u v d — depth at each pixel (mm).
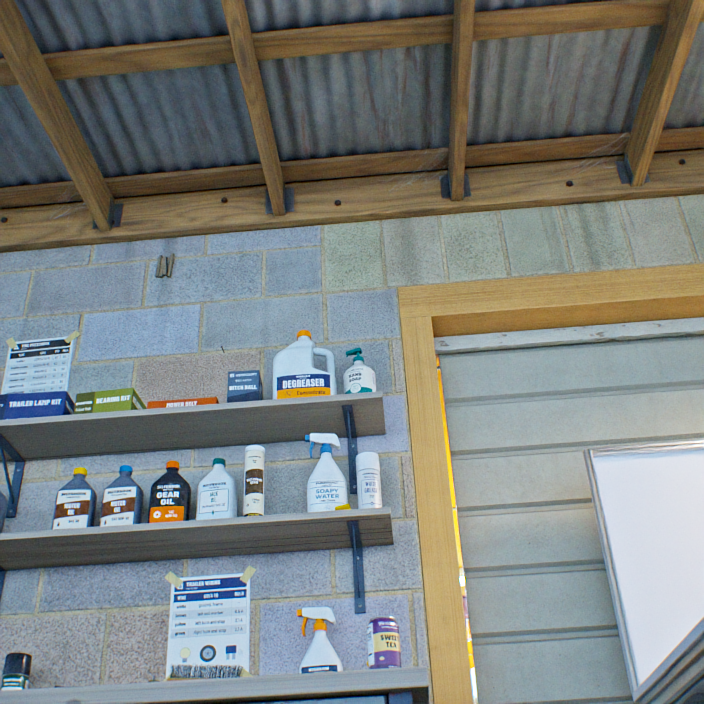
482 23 2458
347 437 2533
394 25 2451
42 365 2773
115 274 2953
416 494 2433
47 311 2891
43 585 2374
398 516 2399
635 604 2164
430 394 2603
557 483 2574
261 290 2868
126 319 2846
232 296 2862
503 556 2468
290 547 2339
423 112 2804
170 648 2253
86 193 2828
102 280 2944
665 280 2759
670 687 1777
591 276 2791
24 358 2794
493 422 2701
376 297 2811
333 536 2284
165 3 2384
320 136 2880
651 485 2330
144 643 2266
